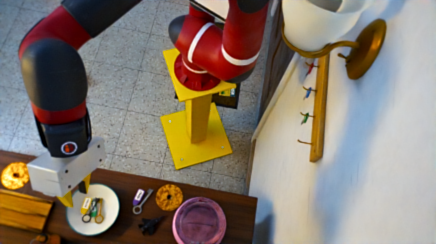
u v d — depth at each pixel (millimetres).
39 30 629
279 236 1075
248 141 2191
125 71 2293
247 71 1001
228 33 833
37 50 526
